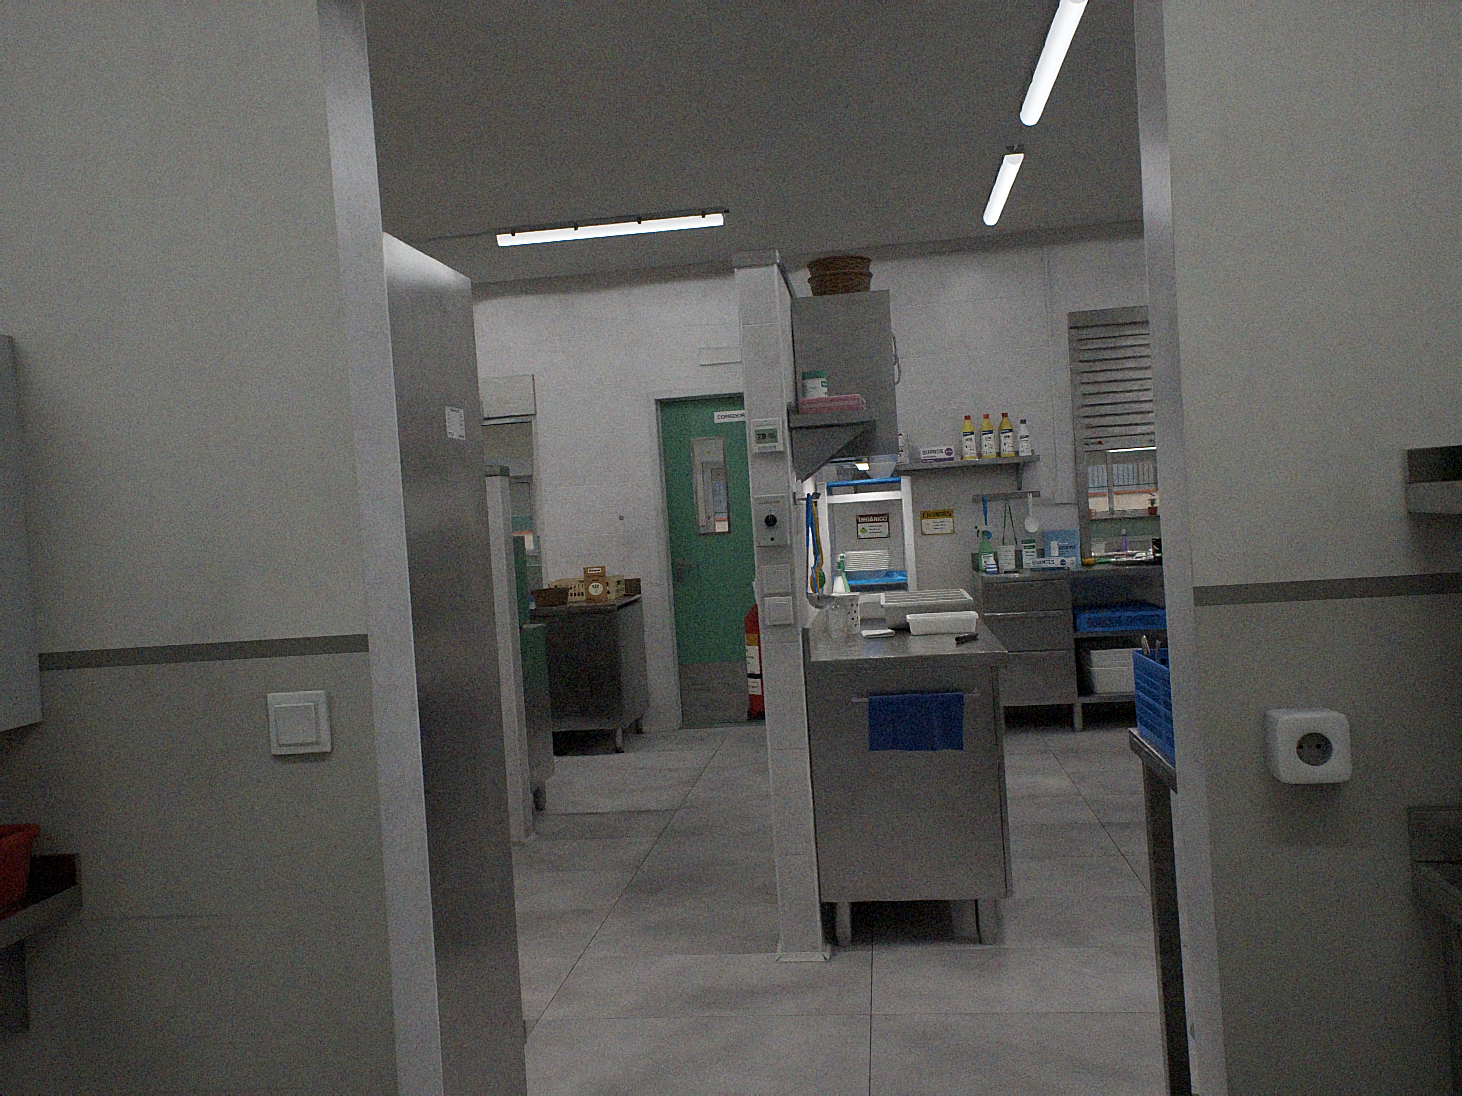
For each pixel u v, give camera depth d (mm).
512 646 5089
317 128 1583
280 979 1625
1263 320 1448
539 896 4382
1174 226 1457
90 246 1626
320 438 1596
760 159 5379
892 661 3593
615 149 5097
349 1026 1615
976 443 7317
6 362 1629
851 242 7193
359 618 1597
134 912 1647
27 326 1640
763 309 3553
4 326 1644
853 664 3607
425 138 4806
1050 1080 2776
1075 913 3844
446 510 2274
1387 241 1429
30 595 1644
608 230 6225
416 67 4078
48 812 1658
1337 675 1450
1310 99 1434
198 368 1613
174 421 1620
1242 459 1455
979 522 7329
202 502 1618
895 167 5658
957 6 3875
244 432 1608
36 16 1625
